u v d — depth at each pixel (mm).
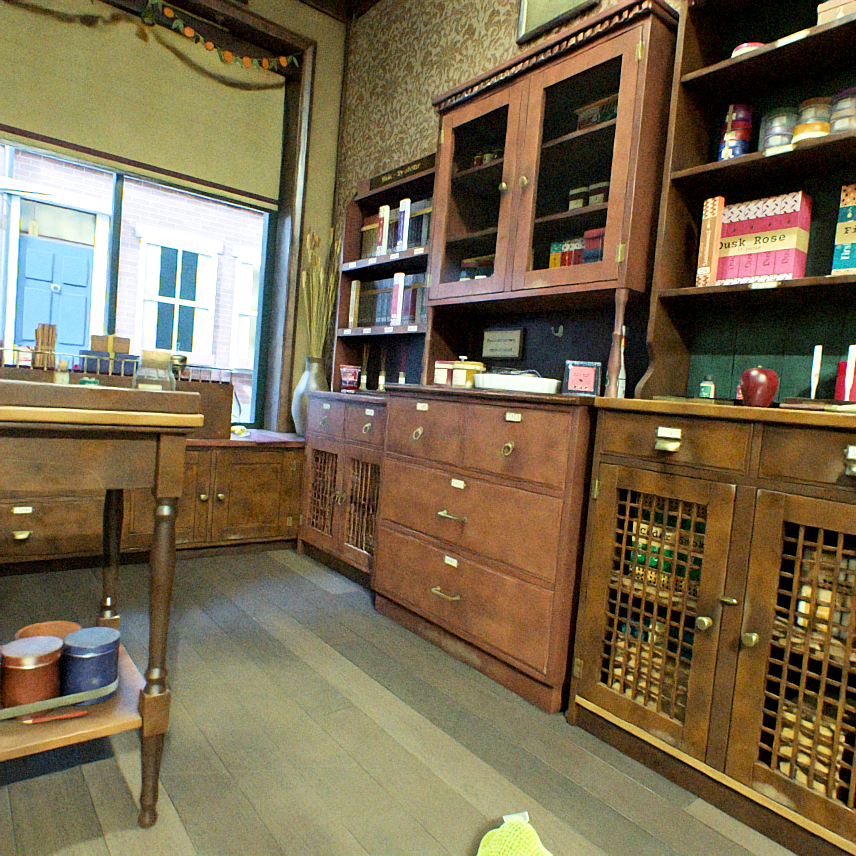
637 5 1643
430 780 1342
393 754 1427
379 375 3061
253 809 1204
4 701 1064
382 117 3152
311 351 3277
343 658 1910
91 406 982
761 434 1269
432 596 2048
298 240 3371
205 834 1127
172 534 1105
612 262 1703
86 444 1016
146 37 2990
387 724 1553
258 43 3262
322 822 1184
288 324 3390
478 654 1897
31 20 2703
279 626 2117
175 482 1093
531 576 1715
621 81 1698
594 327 2055
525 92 1981
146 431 1042
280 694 1658
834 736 1155
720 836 1240
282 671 1790
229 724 1493
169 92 3067
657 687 1526
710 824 1274
